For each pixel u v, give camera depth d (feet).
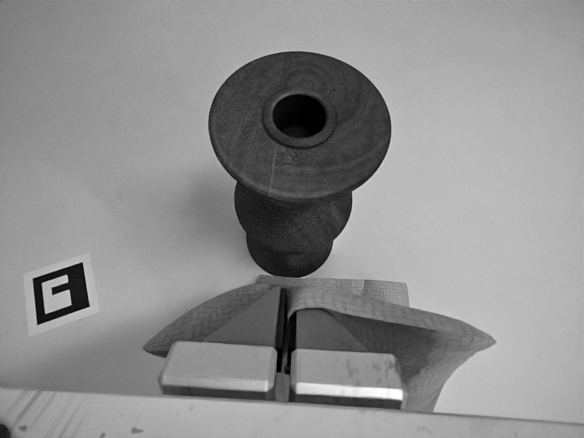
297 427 0.197
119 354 0.796
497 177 1.015
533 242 0.940
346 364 0.254
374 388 0.238
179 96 1.090
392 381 0.243
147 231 0.913
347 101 0.473
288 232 0.603
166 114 1.061
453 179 1.008
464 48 1.214
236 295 0.413
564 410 0.785
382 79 1.147
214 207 0.947
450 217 0.960
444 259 0.912
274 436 0.192
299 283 0.784
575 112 1.120
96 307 0.834
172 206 0.943
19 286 0.847
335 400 0.239
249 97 0.470
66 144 1.007
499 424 0.204
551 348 0.835
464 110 1.108
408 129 1.071
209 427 0.195
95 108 1.060
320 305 0.323
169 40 1.180
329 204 0.589
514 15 1.288
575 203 0.991
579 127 1.097
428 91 1.133
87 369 0.782
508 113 1.109
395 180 1.000
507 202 0.985
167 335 0.372
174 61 1.145
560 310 0.871
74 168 0.978
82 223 0.915
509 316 0.861
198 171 0.988
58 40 1.161
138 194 0.954
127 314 0.830
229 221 0.932
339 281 0.798
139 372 0.783
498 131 1.080
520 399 0.790
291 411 0.205
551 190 1.005
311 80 0.486
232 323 0.304
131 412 0.201
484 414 0.775
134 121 1.047
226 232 0.920
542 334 0.847
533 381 0.805
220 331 0.293
